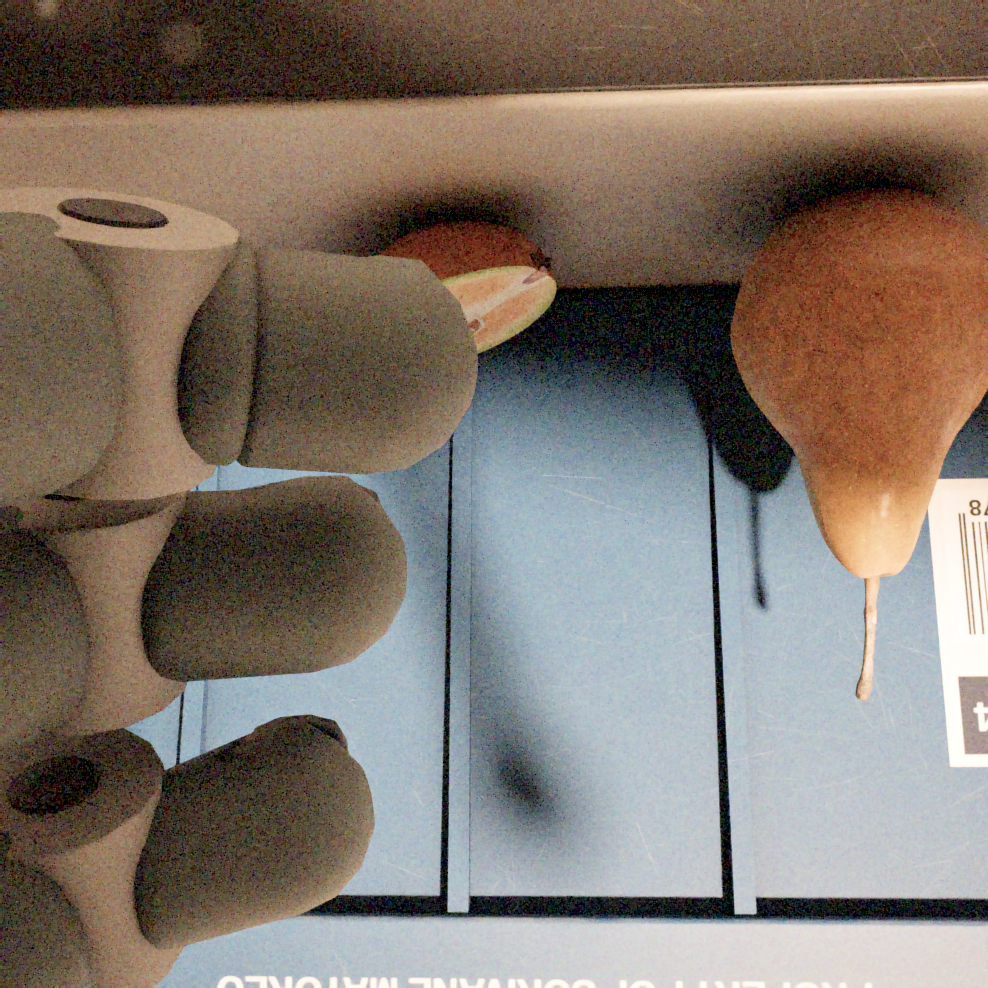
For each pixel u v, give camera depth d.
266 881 0.141
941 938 0.331
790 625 0.362
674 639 0.363
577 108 0.272
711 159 0.299
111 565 0.127
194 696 0.365
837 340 0.290
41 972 0.126
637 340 0.386
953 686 0.350
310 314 0.113
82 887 0.132
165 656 0.134
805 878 0.345
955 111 0.275
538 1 0.271
